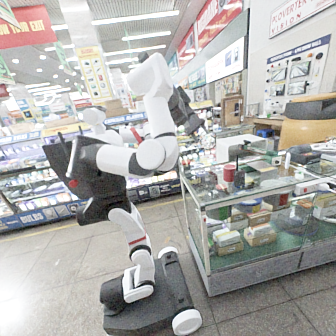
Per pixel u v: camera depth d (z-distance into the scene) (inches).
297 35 122.64
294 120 86.70
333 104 74.33
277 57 142.27
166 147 15.74
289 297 45.77
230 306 46.06
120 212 32.05
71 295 56.32
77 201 95.26
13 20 109.63
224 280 44.64
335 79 106.24
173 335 42.31
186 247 66.94
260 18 151.68
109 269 63.30
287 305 44.20
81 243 79.00
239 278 45.49
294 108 84.41
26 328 49.25
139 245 38.06
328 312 41.55
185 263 60.44
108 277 60.27
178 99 20.93
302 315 41.82
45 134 131.42
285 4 124.10
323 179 33.60
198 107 142.84
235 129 93.98
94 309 51.05
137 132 37.21
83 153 19.36
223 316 44.25
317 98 75.85
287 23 125.77
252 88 182.39
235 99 96.58
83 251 74.04
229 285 46.06
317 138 79.62
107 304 42.52
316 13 105.92
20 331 48.78
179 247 67.51
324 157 40.99
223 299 47.90
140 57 18.17
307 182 34.78
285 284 48.88
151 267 41.29
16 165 83.77
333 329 38.63
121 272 61.29
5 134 134.34
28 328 49.17
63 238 84.53
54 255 74.66
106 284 43.93
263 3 145.12
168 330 43.40
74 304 53.41
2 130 134.56
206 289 51.13
